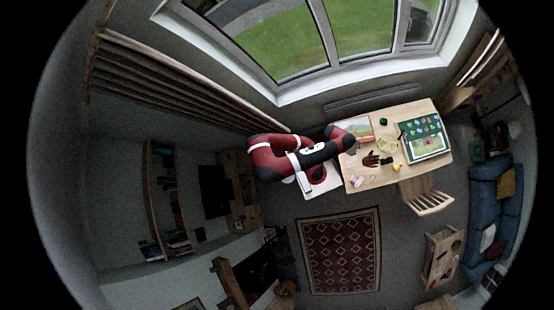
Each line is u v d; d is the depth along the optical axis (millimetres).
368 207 1633
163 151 1265
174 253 940
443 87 929
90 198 478
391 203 1507
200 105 580
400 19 416
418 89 905
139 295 353
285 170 579
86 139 506
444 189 1149
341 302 1478
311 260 1842
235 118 806
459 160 1048
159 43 348
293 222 2045
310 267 1828
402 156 951
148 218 991
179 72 380
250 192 2314
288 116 1468
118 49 144
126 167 940
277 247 2082
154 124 953
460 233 655
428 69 698
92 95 307
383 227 1503
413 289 976
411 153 884
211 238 1660
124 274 406
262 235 2107
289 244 2008
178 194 1267
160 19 250
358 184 1024
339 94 1163
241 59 804
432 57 637
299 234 1978
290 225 2058
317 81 1129
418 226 1267
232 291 1047
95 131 576
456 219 945
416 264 1123
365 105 1238
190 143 1585
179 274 809
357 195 1720
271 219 2198
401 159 953
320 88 1114
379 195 1594
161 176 1149
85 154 494
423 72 755
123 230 708
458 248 583
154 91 396
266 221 2232
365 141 1053
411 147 886
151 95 391
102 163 680
